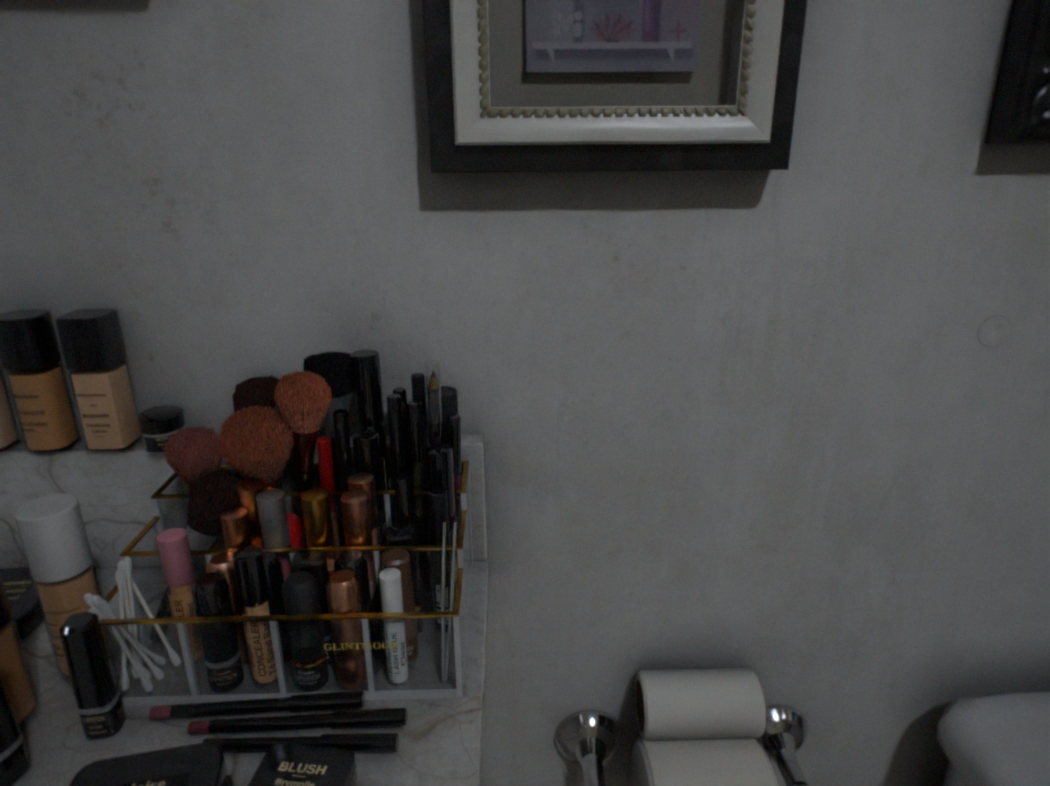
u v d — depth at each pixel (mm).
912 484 581
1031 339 541
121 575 436
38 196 487
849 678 646
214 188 488
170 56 460
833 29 465
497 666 631
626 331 530
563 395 546
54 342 509
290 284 512
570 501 577
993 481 582
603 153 457
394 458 486
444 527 445
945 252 517
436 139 451
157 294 512
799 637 629
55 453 527
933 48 471
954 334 538
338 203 494
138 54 459
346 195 492
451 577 441
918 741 674
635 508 581
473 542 562
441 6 426
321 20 456
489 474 567
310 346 528
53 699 432
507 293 518
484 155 455
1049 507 591
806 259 516
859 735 669
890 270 520
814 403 554
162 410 528
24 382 499
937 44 470
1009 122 467
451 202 496
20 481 534
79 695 392
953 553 604
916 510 589
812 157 492
